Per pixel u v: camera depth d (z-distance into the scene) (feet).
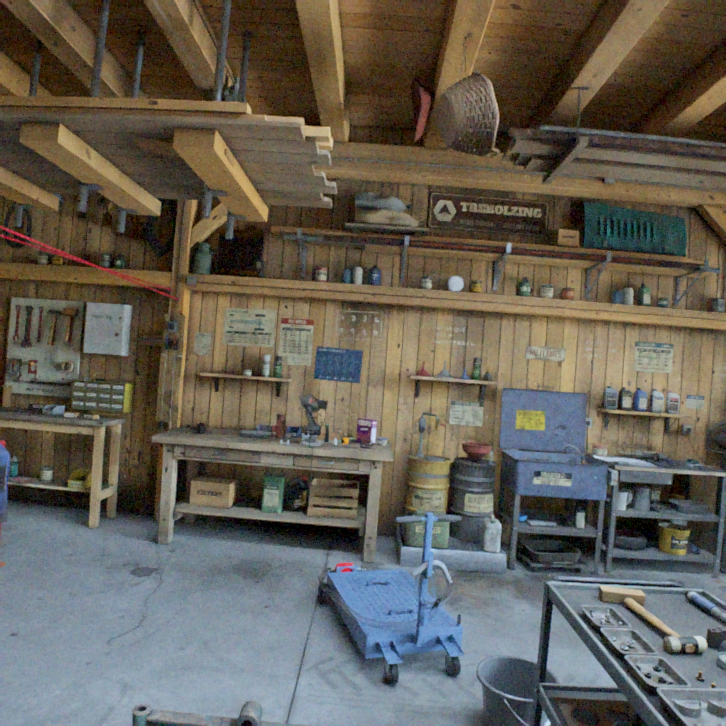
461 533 13.896
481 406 15.362
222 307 15.542
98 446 13.916
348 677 8.043
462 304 14.967
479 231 15.405
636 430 15.294
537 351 15.345
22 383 15.497
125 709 6.799
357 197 14.627
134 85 11.248
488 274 15.413
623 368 15.311
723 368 15.257
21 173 10.101
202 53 10.850
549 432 15.019
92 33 11.389
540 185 14.753
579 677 8.401
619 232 15.005
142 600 10.033
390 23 10.645
